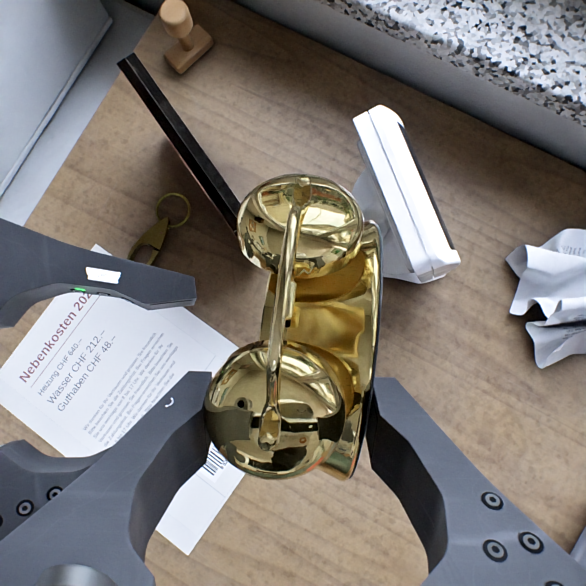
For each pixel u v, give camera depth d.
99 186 0.527
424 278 0.403
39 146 0.667
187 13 0.471
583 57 0.399
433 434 0.136
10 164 0.641
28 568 0.097
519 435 0.467
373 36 0.500
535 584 0.097
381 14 0.418
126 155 0.530
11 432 0.496
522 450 0.465
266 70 0.534
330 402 0.136
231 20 0.544
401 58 0.509
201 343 0.496
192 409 0.143
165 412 0.142
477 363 0.479
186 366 0.493
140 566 0.099
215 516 0.473
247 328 0.496
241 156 0.522
